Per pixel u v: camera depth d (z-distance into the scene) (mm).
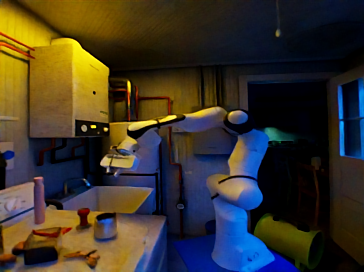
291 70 1841
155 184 1620
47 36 1158
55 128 995
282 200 2908
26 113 1009
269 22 1177
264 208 2614
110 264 490
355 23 1169
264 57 1739
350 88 1700
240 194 578
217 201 697
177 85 1987
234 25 1210
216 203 696
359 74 1426
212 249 740
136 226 699
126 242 593
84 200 1286
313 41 1427
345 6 1002
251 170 648
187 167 1962
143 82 2036
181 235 1897
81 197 1259
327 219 2229
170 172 1984
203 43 1458
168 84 2000
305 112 4990
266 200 2926
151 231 670
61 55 997
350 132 1717
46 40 1150
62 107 991
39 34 1097
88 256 512
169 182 1984
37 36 1083
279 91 3201
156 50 1574
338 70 1785
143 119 2030
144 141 816
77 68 1018
